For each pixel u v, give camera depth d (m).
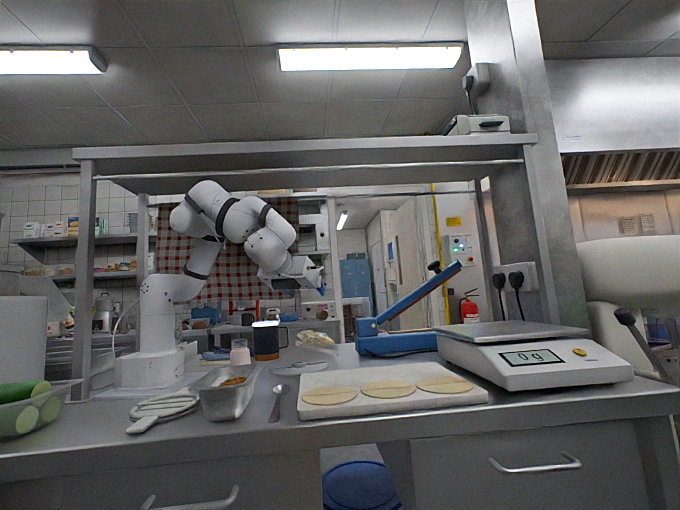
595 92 2.278
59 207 3.019
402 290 3.886
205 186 0.768
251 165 0.882
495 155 0.924
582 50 2.254
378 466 1.116
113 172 0.864
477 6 1.116
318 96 2.573
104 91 2.341
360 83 2.445
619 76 2.332
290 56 2.008
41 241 2.687
